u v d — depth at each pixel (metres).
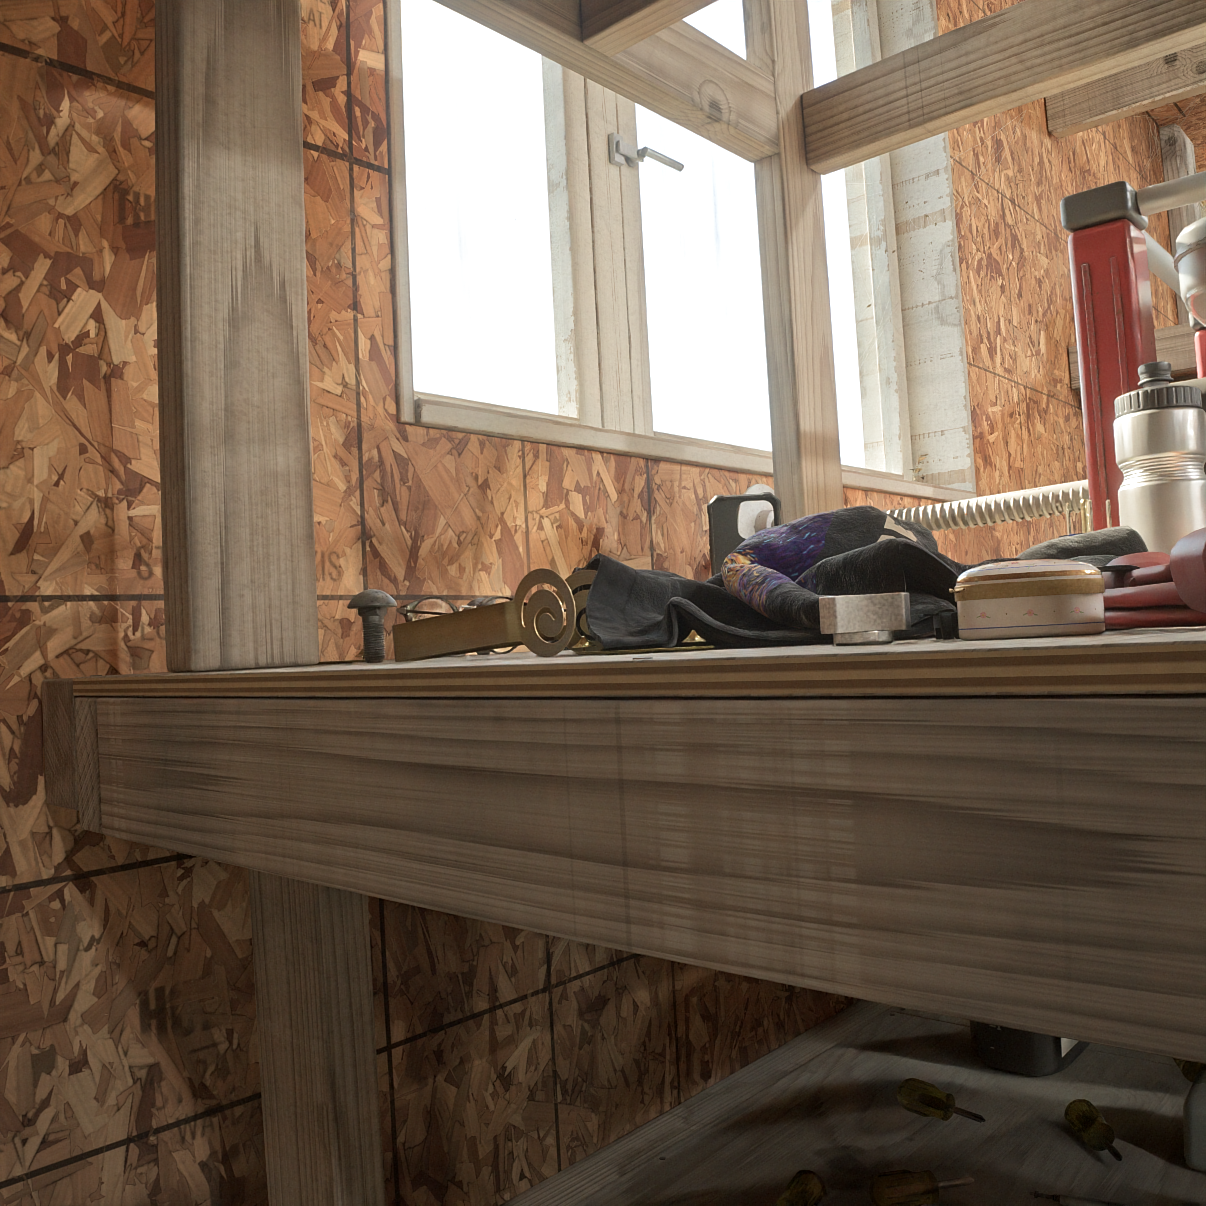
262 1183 0.838
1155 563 0.445
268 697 0.541
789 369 1.145
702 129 1.085
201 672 0.623
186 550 0.625
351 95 0.973
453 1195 0.980
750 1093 1.241
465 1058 1.002
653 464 1.268
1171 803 0.248
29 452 0.745
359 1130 0.667
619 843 0.368
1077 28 0.980
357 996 0.673
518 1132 1.045
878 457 2.081
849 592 0.516
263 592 0.658
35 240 0.755
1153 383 0.851
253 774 0.535
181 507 0.629
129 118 0.812
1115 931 0.257
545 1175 1.067
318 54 0.947
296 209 0.691
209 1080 0.813
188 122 0.637
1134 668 0.255
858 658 0.306
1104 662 0.259
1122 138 2.948
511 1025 1.048
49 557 0.751
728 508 1.144
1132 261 0.933
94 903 0.758
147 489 0.809
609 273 1.398
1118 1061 1.253
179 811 0.591
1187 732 0.246
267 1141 0.707
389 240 0.996
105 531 0.783
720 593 0.586
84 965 0.750
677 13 0.873
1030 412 2.216
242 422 0.654
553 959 1.096
